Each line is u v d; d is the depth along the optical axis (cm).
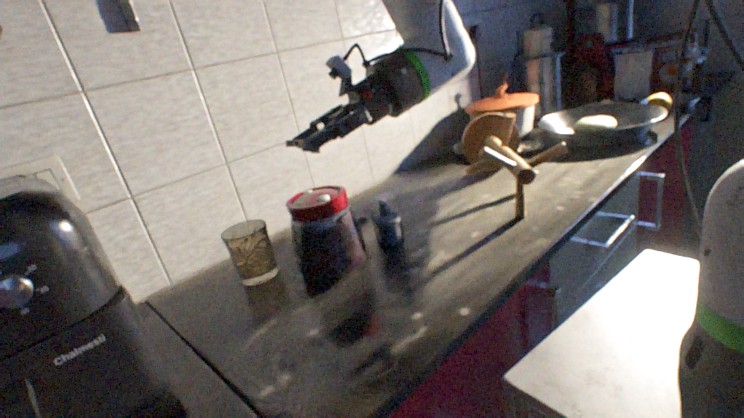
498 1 151.2
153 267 85.5
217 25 86.7
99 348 46.6
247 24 90.9
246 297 77.4
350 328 62.6
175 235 87.5
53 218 43.6
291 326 66.1
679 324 54.7
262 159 98.2
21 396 39.8
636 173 98.2
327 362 56.7
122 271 81.8
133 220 81.7
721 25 50.0
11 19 65.6
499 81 159.5
